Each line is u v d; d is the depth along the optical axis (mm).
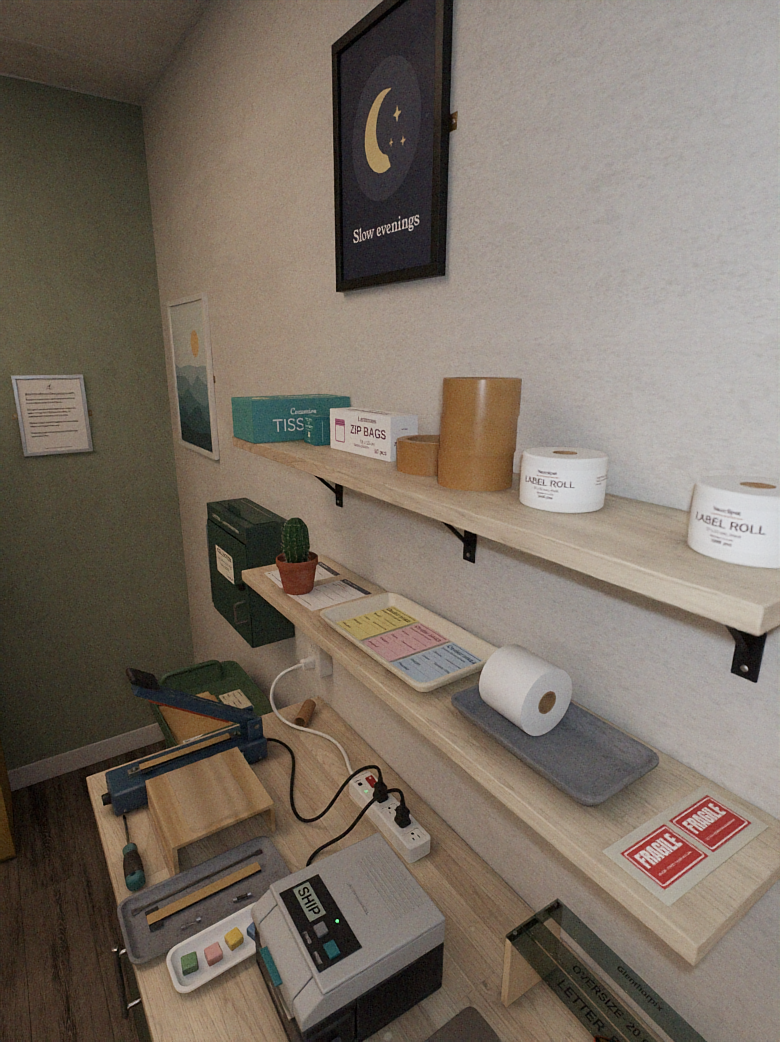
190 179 1913
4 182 2069
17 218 2112
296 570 1212
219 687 2045
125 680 2719
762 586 458
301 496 1567
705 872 579
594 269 740
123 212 2292
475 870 1099
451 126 905
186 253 2058
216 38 1581
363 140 1083
